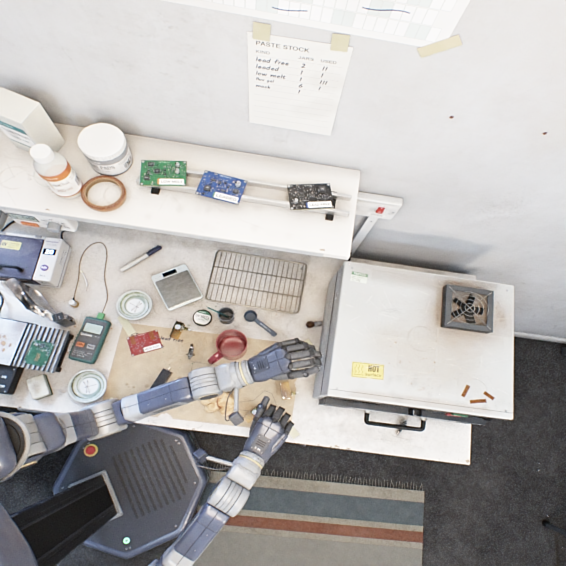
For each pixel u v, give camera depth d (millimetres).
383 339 1095
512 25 586
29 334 1215
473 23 590
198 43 681
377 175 976
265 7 606
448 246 1294
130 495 1641
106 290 1320
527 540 1947
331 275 1399
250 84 752
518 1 553
